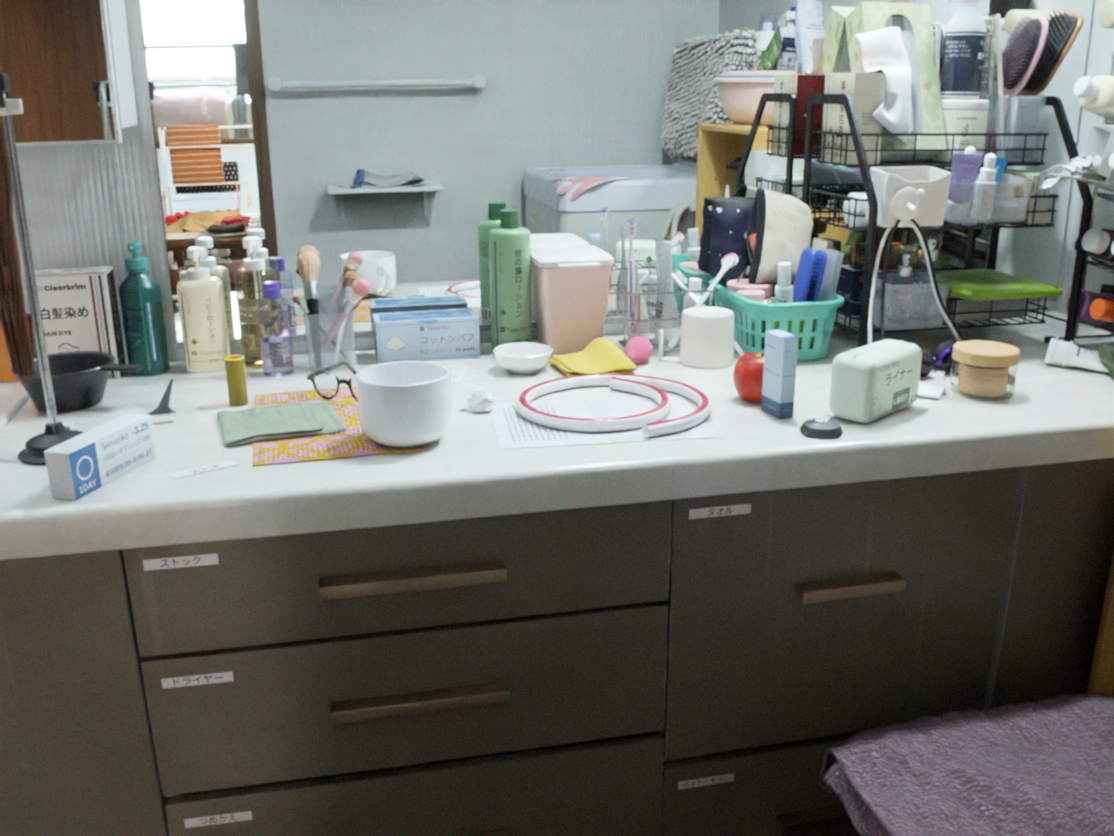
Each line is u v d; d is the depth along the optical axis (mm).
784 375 1224
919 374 1269
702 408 1229
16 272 1001
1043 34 1491
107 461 1048
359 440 1171
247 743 1141
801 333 1481
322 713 1149
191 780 1140
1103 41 1655
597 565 1166
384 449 1141
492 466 1095
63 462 997
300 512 1038
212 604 1082
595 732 1236
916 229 1443
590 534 1152
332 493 1041
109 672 1080
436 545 1116
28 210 1423
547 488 1089
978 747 1141
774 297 1532
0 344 1372
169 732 1116
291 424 1215
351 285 1499
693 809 1305
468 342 1521
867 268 1448
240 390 1302
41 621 1047
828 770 1182
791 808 1340
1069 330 1553
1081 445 1223
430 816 1222
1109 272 1690
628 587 1184
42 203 1425
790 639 1255
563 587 1165
